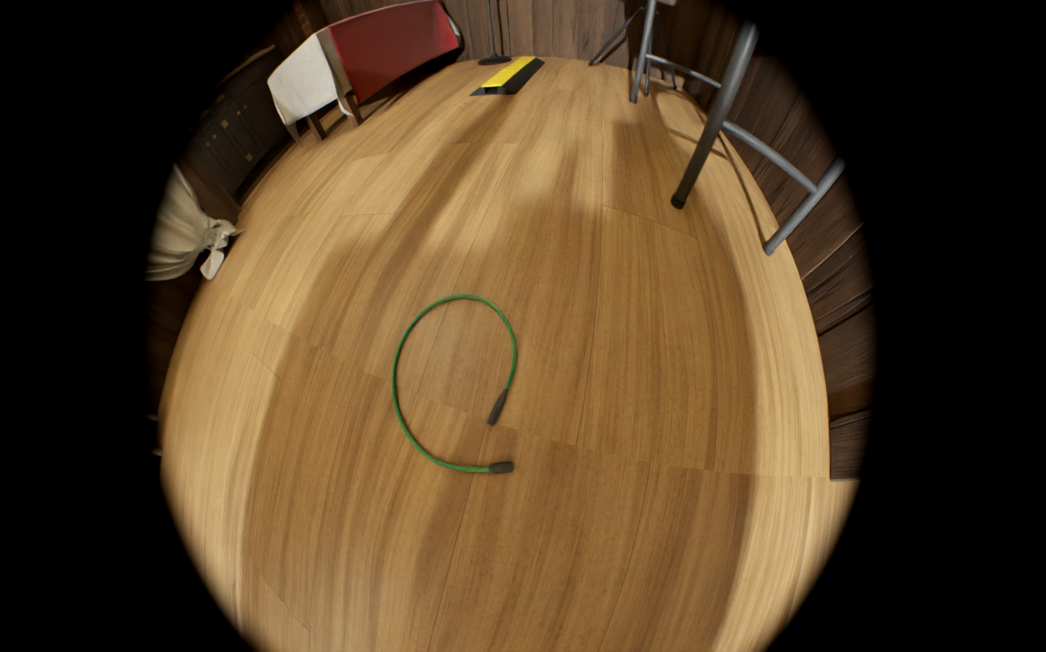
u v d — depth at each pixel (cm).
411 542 23.4
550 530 23.2
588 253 36.1
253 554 20.1
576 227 38.4
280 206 63.1
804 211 20.4
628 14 62.2
